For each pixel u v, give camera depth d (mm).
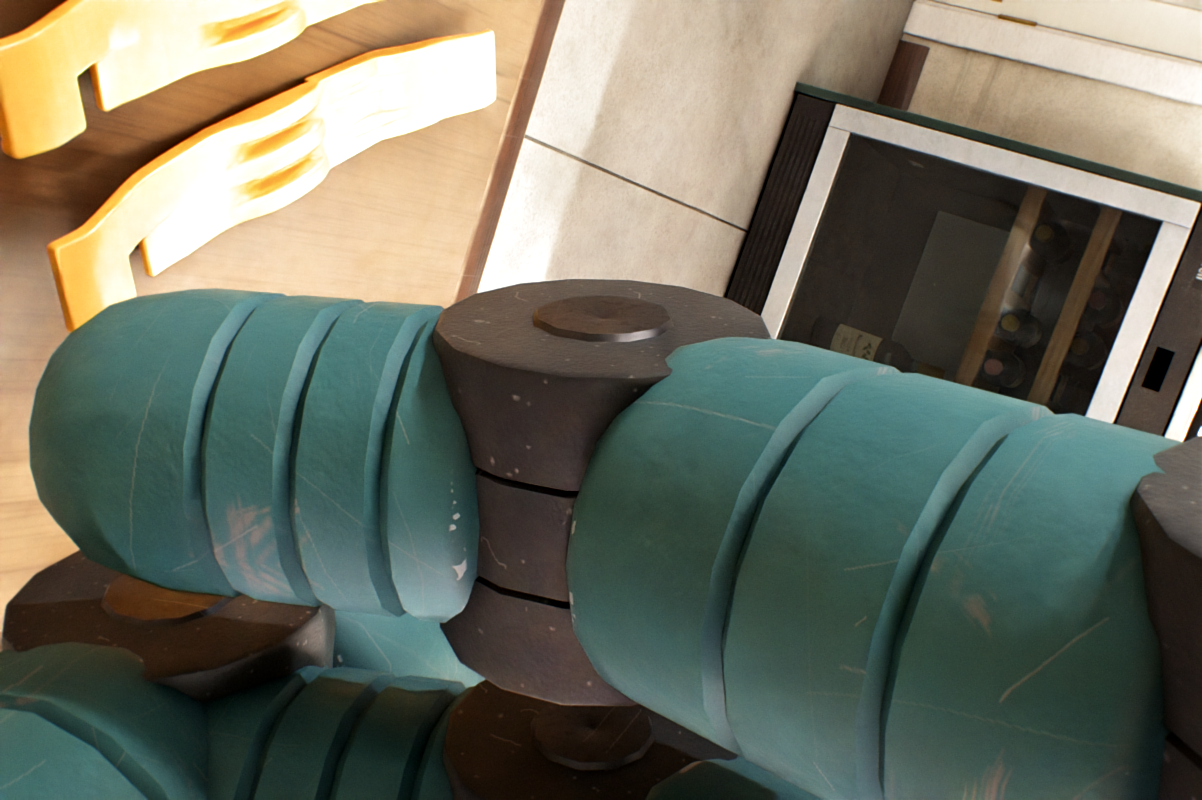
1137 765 59
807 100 2484
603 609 80
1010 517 65
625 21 1829
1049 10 2837
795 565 70
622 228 2060
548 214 1835
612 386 81
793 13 2359
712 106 2194
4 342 206
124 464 91
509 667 91
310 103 239
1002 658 62
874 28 2787
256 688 111
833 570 69
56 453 93
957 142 2329
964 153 2323
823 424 74
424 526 87
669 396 80
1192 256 2149
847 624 68
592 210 1948
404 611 98
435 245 303
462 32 283
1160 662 59
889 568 67
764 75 2345
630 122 1953
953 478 69
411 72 261
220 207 230
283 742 106
